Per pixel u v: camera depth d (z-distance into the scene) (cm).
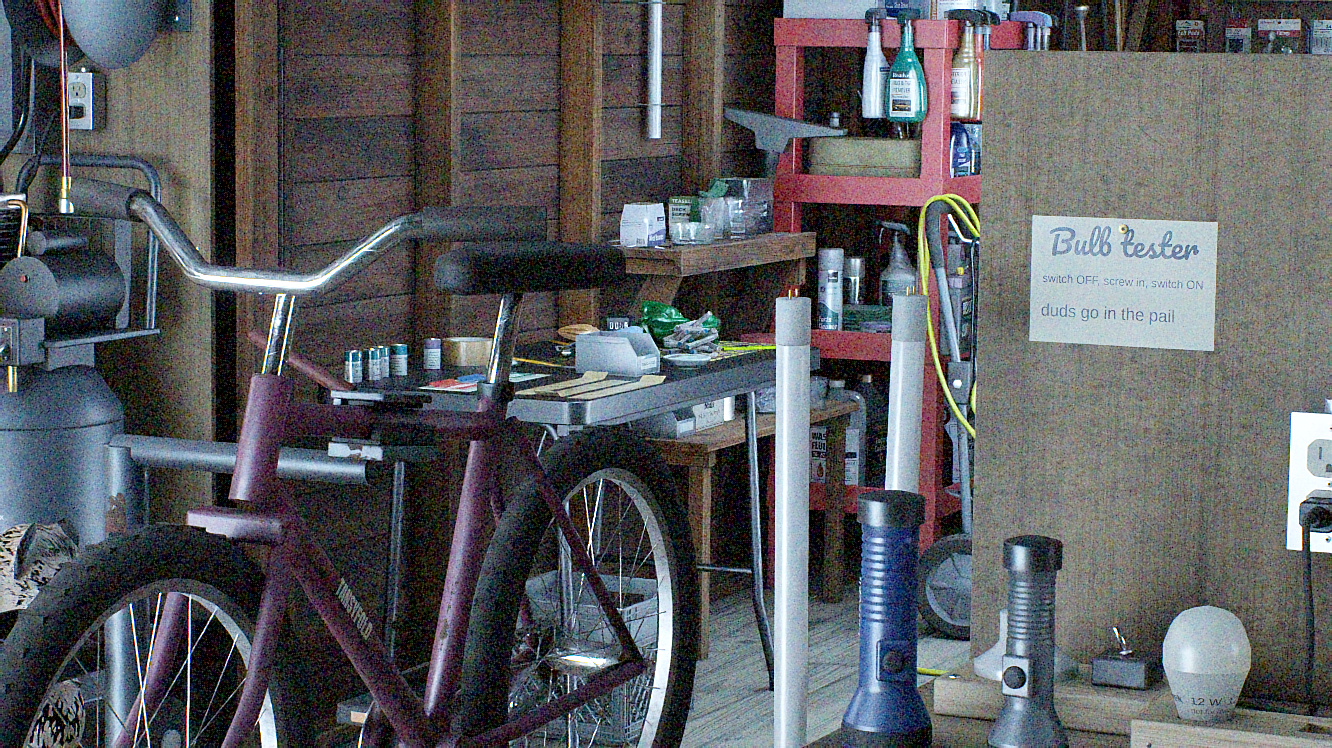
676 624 344.4
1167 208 238.7
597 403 564.1
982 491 247.5
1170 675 211.3
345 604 277.5
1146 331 240.3
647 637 614.9
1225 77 235.7
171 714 568.7
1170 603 241.6
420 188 637.4
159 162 572.5
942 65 753.0
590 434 320.8
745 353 646.4
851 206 833.5
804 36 767.5
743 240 721.2
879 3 799.6
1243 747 207.9
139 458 295.2
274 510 266.6
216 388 584.9
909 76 751.7
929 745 219.9
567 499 317.8
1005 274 244.9
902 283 815.7
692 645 345.7
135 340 578.7
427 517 644.3
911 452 238.6
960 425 721.9
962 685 230.8
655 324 654.3
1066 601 245.3
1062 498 244.7
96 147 578.3
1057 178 242.3
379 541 633.5
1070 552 244.8
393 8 626.1
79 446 544.5
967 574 719.4
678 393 595.6
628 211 695.7
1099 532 243.6
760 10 792.1
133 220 271.6
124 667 297.8
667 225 749.7
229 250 581.8
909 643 217.8
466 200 658.3
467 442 665.1
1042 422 244.8
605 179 717.5
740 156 786.4
